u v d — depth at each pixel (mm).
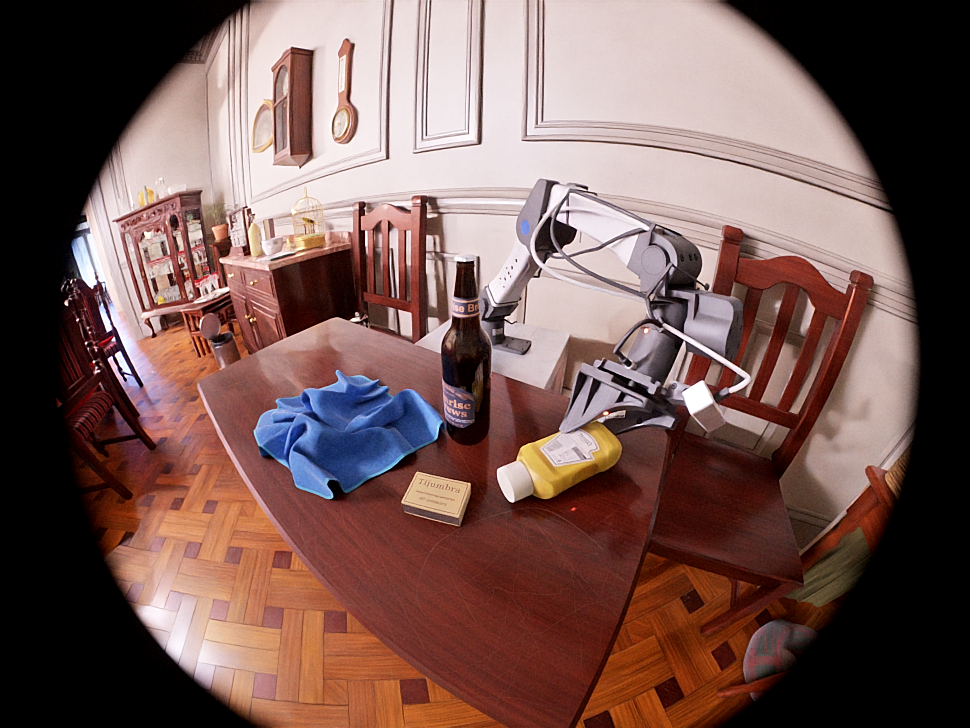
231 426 395
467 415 370
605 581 235
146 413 1340
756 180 504
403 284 1220
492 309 694
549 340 828
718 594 685
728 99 443
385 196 1159
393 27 763
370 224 1203
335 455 352
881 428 457
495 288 671
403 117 964
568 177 790
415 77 837
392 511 307
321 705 424
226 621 548
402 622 200
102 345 1259
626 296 315
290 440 343
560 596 226
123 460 962
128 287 2173
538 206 442
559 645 184
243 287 1444
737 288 655
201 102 2061
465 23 655
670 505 599
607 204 329
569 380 1093
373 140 1088
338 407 428
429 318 1351
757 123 431
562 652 178
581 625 198
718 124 493
